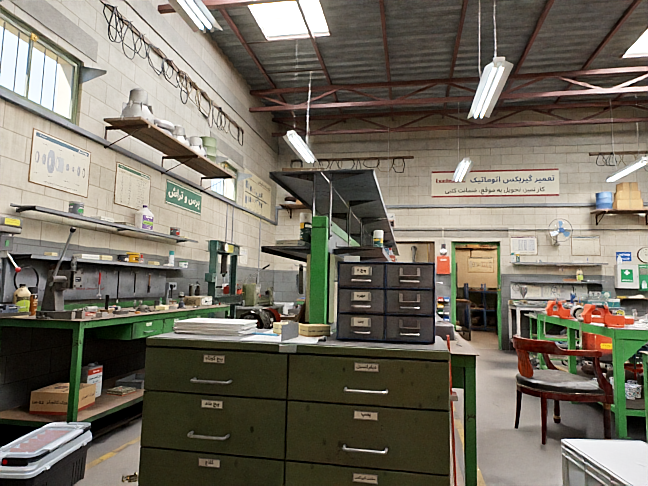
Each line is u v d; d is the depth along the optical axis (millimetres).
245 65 7082
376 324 1538
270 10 5748
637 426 3766
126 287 4398
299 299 8560
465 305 10468
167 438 1503
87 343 3911
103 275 4067
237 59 6898
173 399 1513
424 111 8566
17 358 3212
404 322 1522
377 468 1383
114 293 4219
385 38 6119
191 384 1507
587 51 6513
